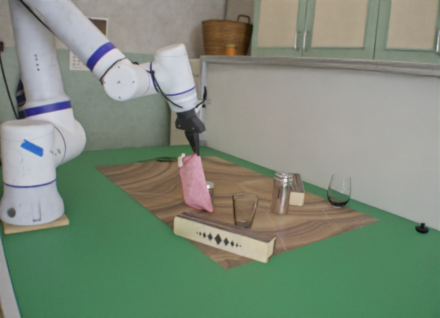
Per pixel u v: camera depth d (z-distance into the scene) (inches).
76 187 56.91
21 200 40.21
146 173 67.48
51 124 41.66
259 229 46.65
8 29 97.03
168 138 135.61
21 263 33.72
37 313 26.95
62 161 46.11
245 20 127.05
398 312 30.65
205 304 30.54
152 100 128.42
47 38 44.55
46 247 37.39
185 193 51.97
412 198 52.99
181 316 28.70
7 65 99.39
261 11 101.66
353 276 36.57
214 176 68.91
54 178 43.17
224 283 33.96
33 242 38.11
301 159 70.43
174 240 41.91
